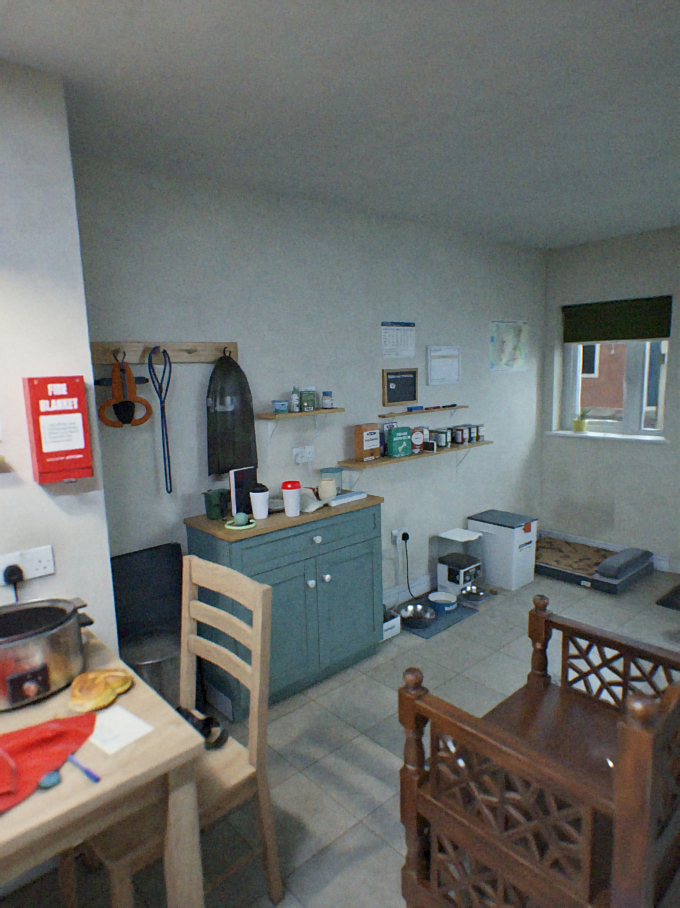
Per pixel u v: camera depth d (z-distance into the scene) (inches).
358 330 127.21
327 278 120.00
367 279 127.52
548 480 184.44
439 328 145.50
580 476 176.32
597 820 54.83
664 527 160.10
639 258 156.27
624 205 126.60
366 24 55.85
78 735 48.99
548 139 86.75
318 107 73.43
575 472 177.35
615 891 44.49
